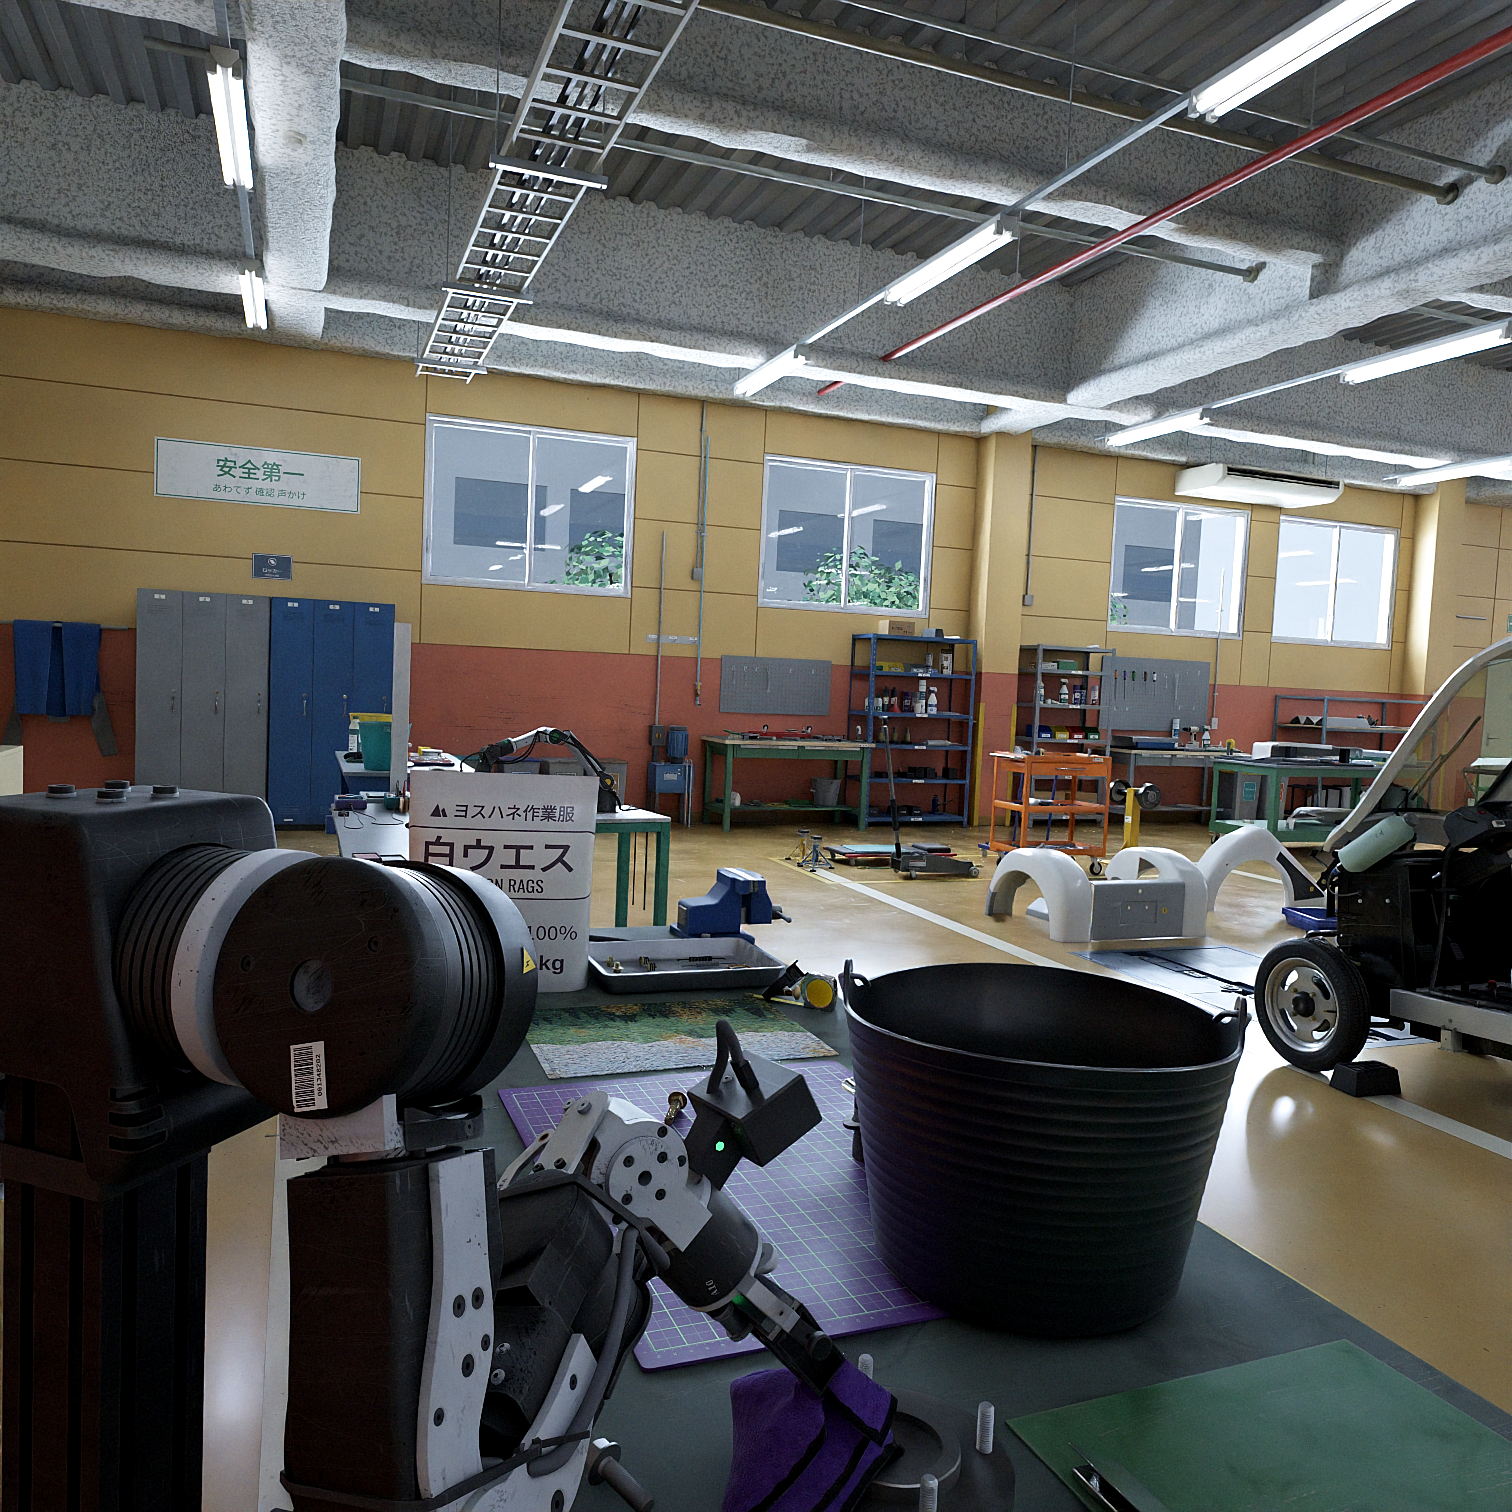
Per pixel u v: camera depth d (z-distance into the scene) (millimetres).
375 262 8123
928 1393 845
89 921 481
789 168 8006
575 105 4904
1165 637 12495
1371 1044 4595
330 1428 433
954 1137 907
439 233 8255
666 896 4562
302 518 9413
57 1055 490
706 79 6067
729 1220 645
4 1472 547
